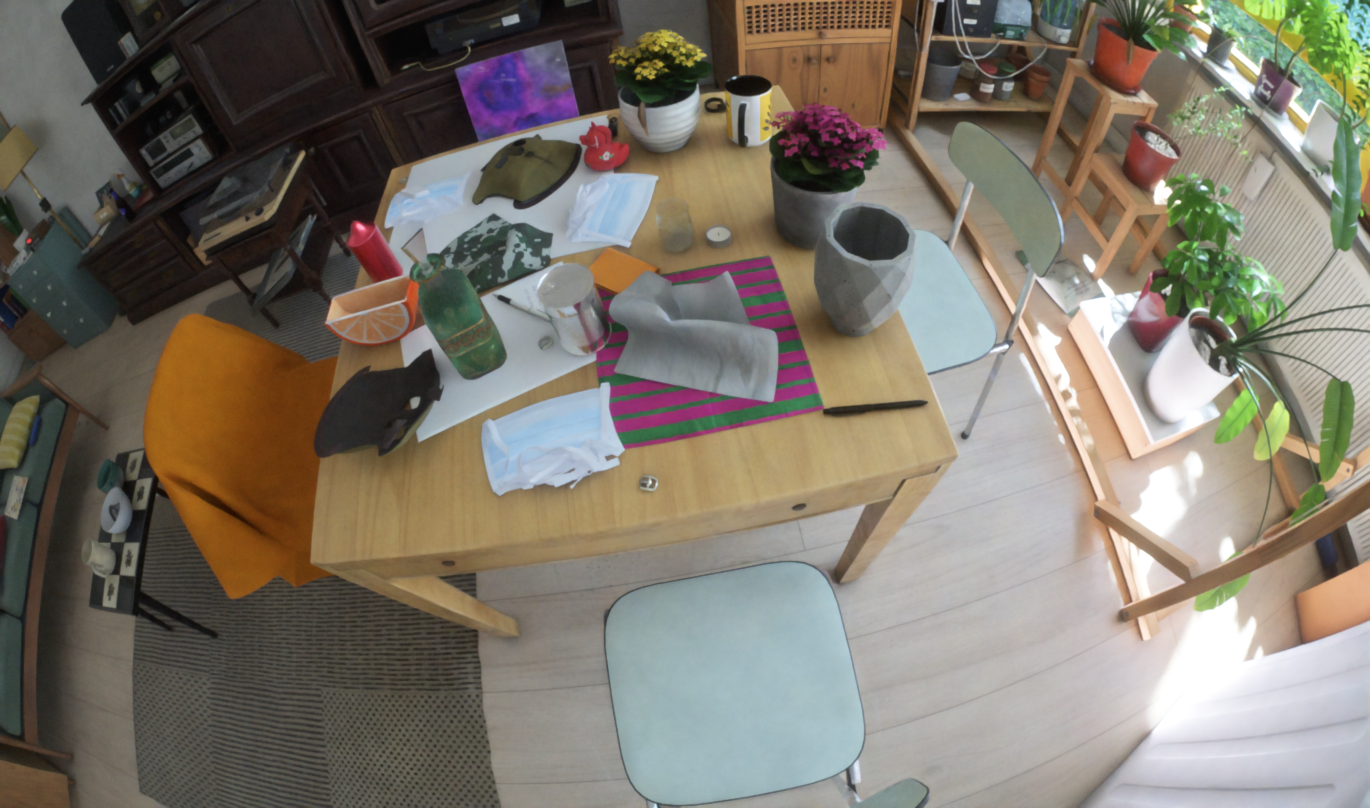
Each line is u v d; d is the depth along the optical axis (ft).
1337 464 2.082
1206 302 4.837
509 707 3.925
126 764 3.117
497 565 2.449
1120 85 4.407
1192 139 5.008
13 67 2.902
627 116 3.119
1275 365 4.622
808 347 2.527
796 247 2.849
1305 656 1.916
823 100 6.569
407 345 2.743
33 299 5.629
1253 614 3.367
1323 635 2.670
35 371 4.242
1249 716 2.043
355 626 4.281
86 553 3.031
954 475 4.657
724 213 3.021
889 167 6.839
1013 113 7.545
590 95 6.477
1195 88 4.599
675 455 2.310
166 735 3.449
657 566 4.497
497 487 2.286
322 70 5.250
